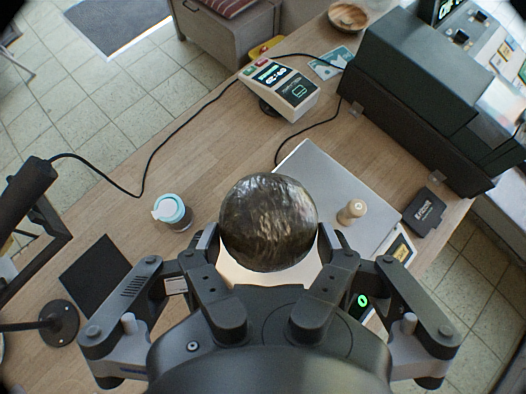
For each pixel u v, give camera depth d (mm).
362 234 480
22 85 1776
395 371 89
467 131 486
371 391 54
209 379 53
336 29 754
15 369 474
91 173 1586
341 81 638
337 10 756
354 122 662
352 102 661
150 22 1949
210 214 585
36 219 252
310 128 653
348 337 92
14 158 1603
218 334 88
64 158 1610
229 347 88
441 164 585
